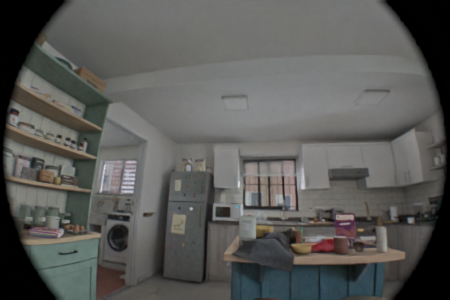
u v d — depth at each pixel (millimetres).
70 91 1553
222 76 1644
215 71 1671
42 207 1251
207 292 2420
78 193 1566
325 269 1120
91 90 1554
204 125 3069
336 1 1055
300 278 1140
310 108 2435
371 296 923
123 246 3030
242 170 3690
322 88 1997
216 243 2877
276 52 1543
